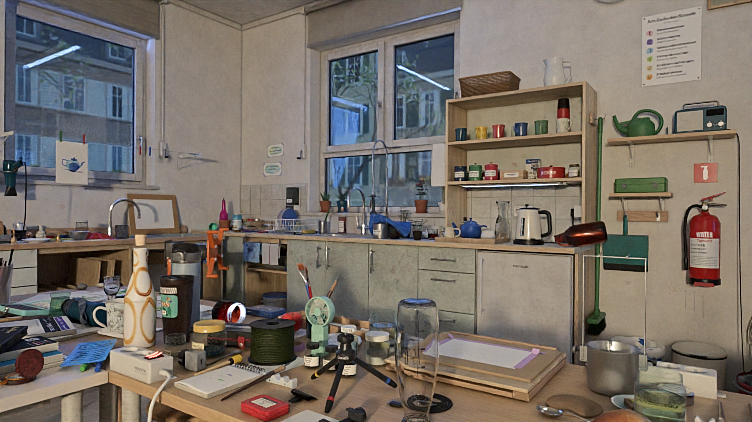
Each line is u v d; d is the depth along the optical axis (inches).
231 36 193.98
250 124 195.30
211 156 186.70
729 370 106.82
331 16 170.41
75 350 46.42
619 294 119.23
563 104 121.64
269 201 188.62
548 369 39.63
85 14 147.82
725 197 107.27
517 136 120.47
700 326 109.84
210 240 122.45
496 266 114.38
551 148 128.00
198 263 55.15
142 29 163.00
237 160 196.91
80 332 53.18
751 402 35.74
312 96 178.12
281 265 161.90
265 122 190.37
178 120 175.08
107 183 160.14
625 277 118.49
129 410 42.52
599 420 27.31
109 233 147.00
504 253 113.50
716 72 108.23
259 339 43.61
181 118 176.06
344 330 44.96
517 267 111.54
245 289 165.40
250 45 195.37
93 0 150.08
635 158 117.30
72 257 142.42
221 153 190.48
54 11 146.54
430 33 154.19
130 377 40.10
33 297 75.81
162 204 169.11
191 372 41.45
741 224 105.66
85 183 138.15
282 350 43.86
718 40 108.03
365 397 36.15
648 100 115.75
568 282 105.23
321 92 181.26
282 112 185.09
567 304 105.31
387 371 42.08
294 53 181.56
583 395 36.87
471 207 141.15
